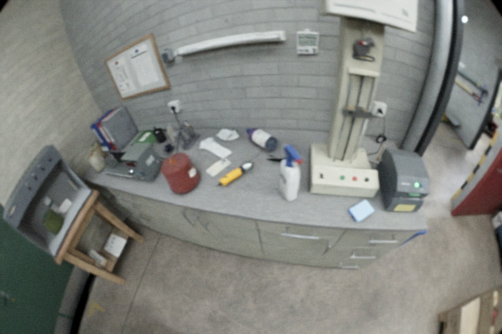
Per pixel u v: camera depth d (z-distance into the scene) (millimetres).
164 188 923
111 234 1516
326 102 931
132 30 756
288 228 785
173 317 1103
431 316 611
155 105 1233
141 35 789
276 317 1063
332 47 686
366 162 769
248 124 1198
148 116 1339
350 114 541
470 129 1621
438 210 1284
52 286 773
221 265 1425
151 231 1739
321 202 731
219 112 1174
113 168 1077
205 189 877
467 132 1737
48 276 768
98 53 884
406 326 682
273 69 868
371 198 694
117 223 1322
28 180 500
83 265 894
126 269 1424
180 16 693
